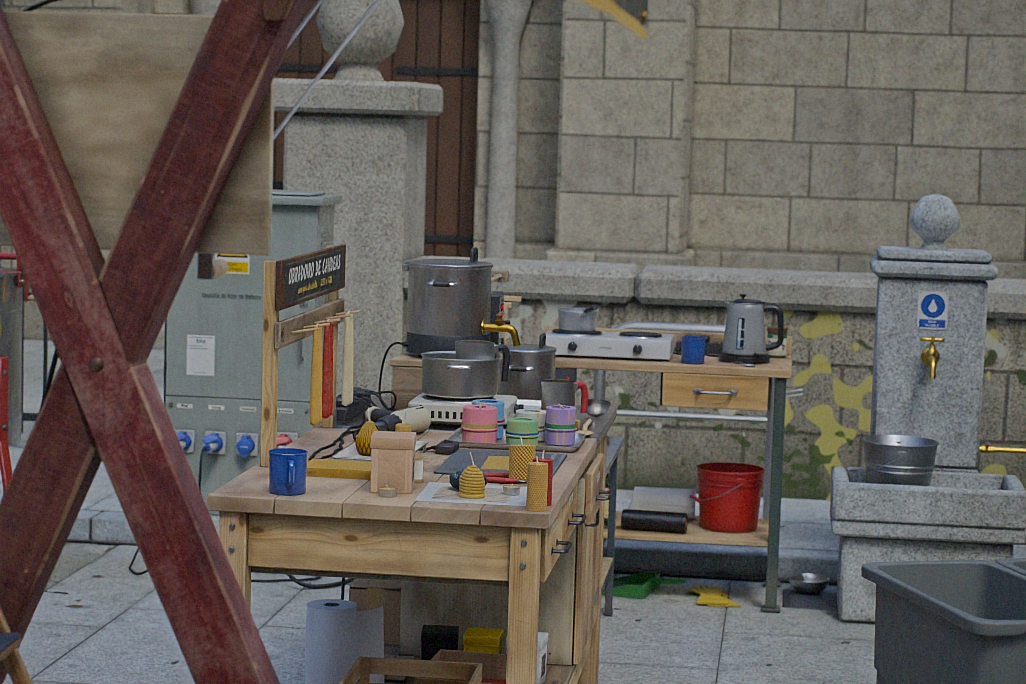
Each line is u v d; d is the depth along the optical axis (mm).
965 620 3671
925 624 3855
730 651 7040
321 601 5499
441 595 5869
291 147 9466
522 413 5623
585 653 6199
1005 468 9282
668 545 8269
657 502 7948
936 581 4143
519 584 4656
